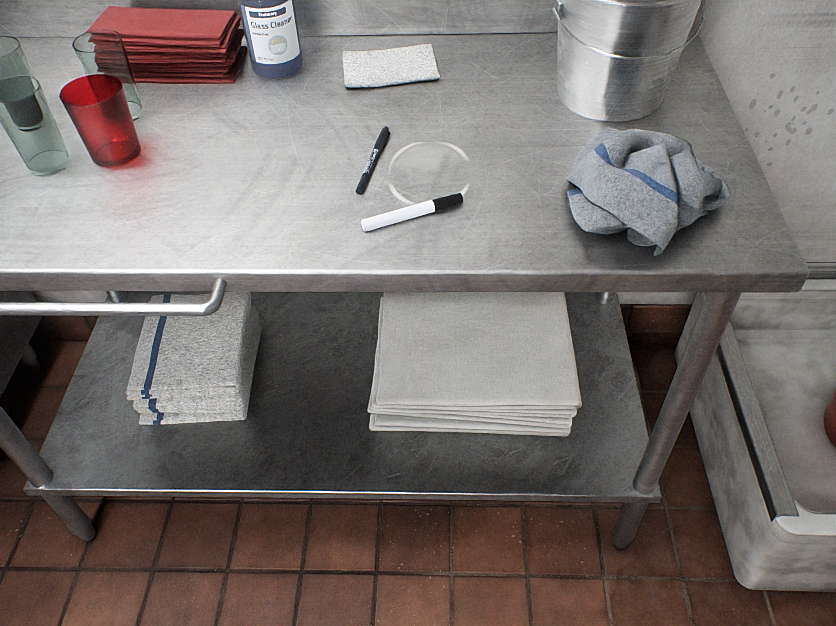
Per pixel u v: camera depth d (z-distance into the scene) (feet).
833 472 5.116
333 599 4.941
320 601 4.934
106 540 5.276
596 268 2.912
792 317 5.802
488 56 4.051
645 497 4.476
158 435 4.870
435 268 2.938
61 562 5.177
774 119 4.684
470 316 4.999
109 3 4.158
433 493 4.528
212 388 4.686
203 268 2.975
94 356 5.345
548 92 3.787
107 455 4.779
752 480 4.686
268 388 5.104
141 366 4.766
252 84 3.921
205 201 3.265
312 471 4.653
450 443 4.763
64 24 4.261
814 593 4.889
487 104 3.729
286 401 5.025
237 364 4.751
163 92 3.889
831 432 5.250
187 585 5.036
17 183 3.388
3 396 6.169
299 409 4.977
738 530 4.910
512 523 5.270
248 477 4.638
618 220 2.926
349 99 3.797
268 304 5.647
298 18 4.184
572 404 4.523
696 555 5.078
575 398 4.530
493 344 4.818
